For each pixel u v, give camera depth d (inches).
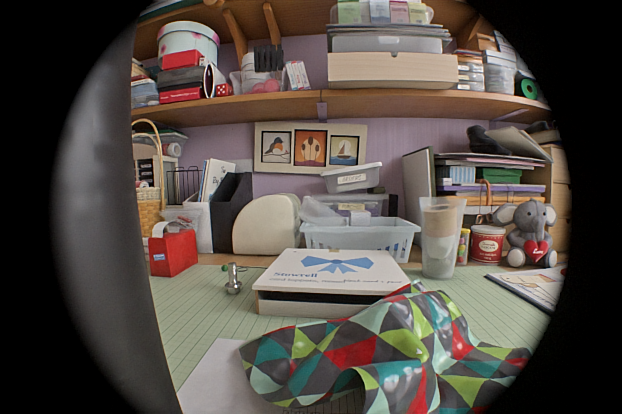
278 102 25.33
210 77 25.58
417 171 26.43
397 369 4.87
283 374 8.40
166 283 17.73
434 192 23.64
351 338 7.32
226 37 30.34
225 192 29.86
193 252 22.36
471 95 22.43
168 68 24.64
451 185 24.20
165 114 26.93
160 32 24.27
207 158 34.47
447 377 7.58
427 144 31.61
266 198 24.65
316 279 13.91
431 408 5.57
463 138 31.03
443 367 8.40
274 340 9.98
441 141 31.38
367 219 22.80
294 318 13.08
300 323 12.58
